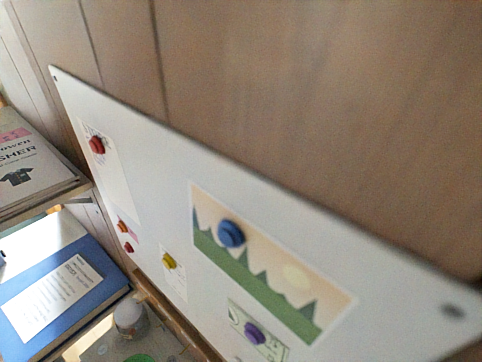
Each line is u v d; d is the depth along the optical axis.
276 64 0.117
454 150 0.088
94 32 0.213
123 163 0.303
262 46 0.117
